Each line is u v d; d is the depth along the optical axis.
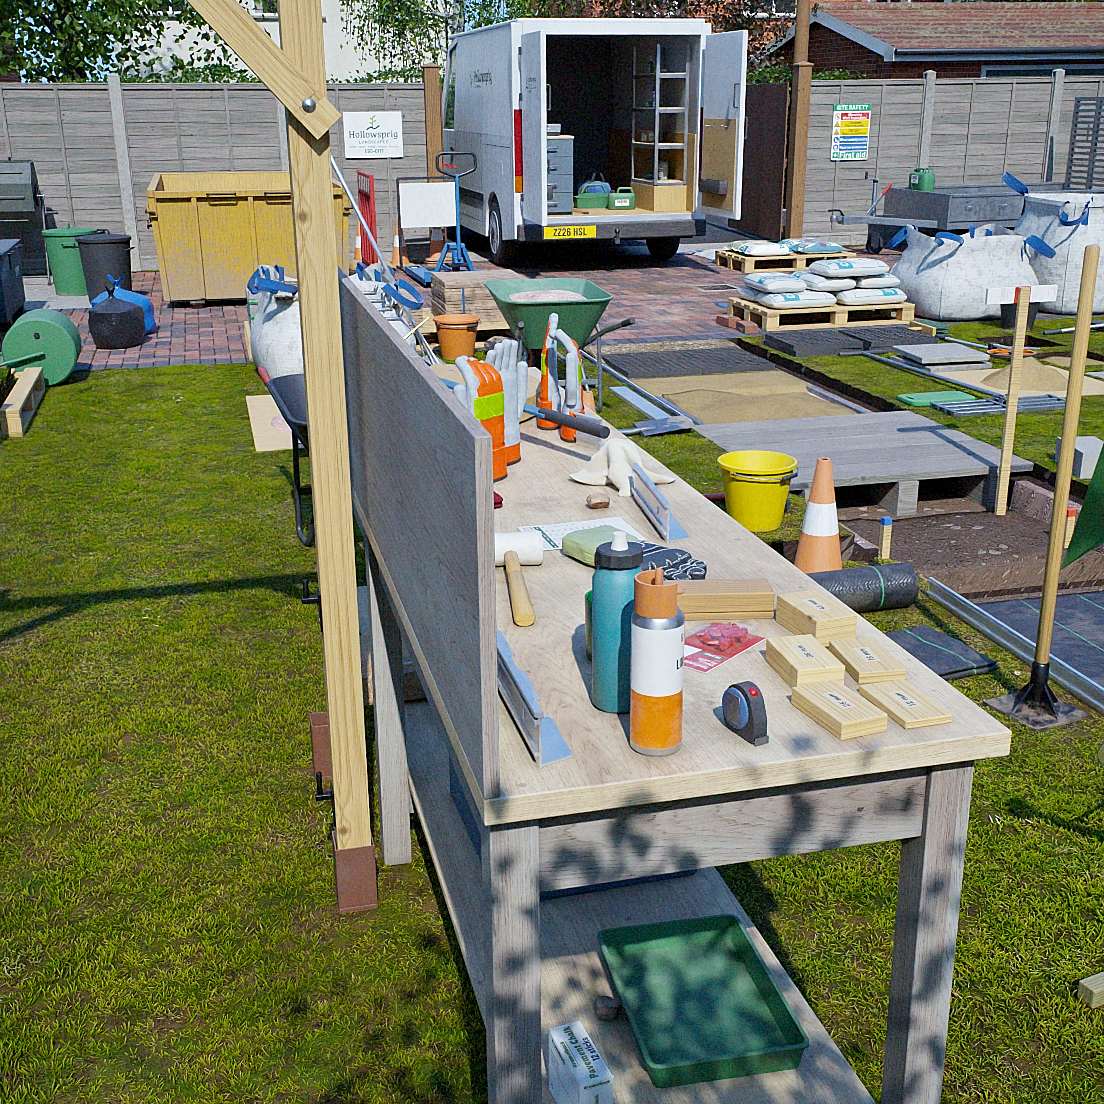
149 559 5.058
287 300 7.898
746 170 16.388
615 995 2.252
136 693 3.910
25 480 6.083
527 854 1.644
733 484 5.267
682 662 1.647
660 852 1.706
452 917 2.473
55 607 4.580
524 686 1.694
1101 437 6.705
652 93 13.391
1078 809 3.211
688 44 13.011
